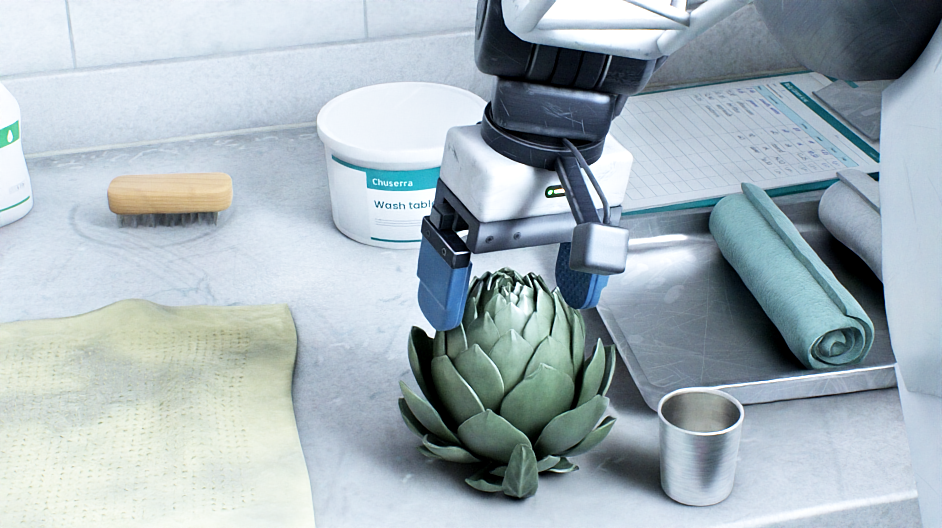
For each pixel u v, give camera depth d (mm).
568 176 921
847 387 1109
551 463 1006
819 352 1120
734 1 672
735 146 1450
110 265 1287
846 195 1267
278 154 1458
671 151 1443
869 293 1225
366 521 1003
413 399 1007
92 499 1019
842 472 1040
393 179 1270
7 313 1225
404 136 1283
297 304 1230
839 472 1040
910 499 1021
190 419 1077
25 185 1349
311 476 1044
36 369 1150
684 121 1497
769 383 1087
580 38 810
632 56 822
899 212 288
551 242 975
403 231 1293
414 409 1013
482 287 1031
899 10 268
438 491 1028
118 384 1131
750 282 1192
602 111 925
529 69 908
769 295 1159
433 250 976
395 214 1285
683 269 1260
